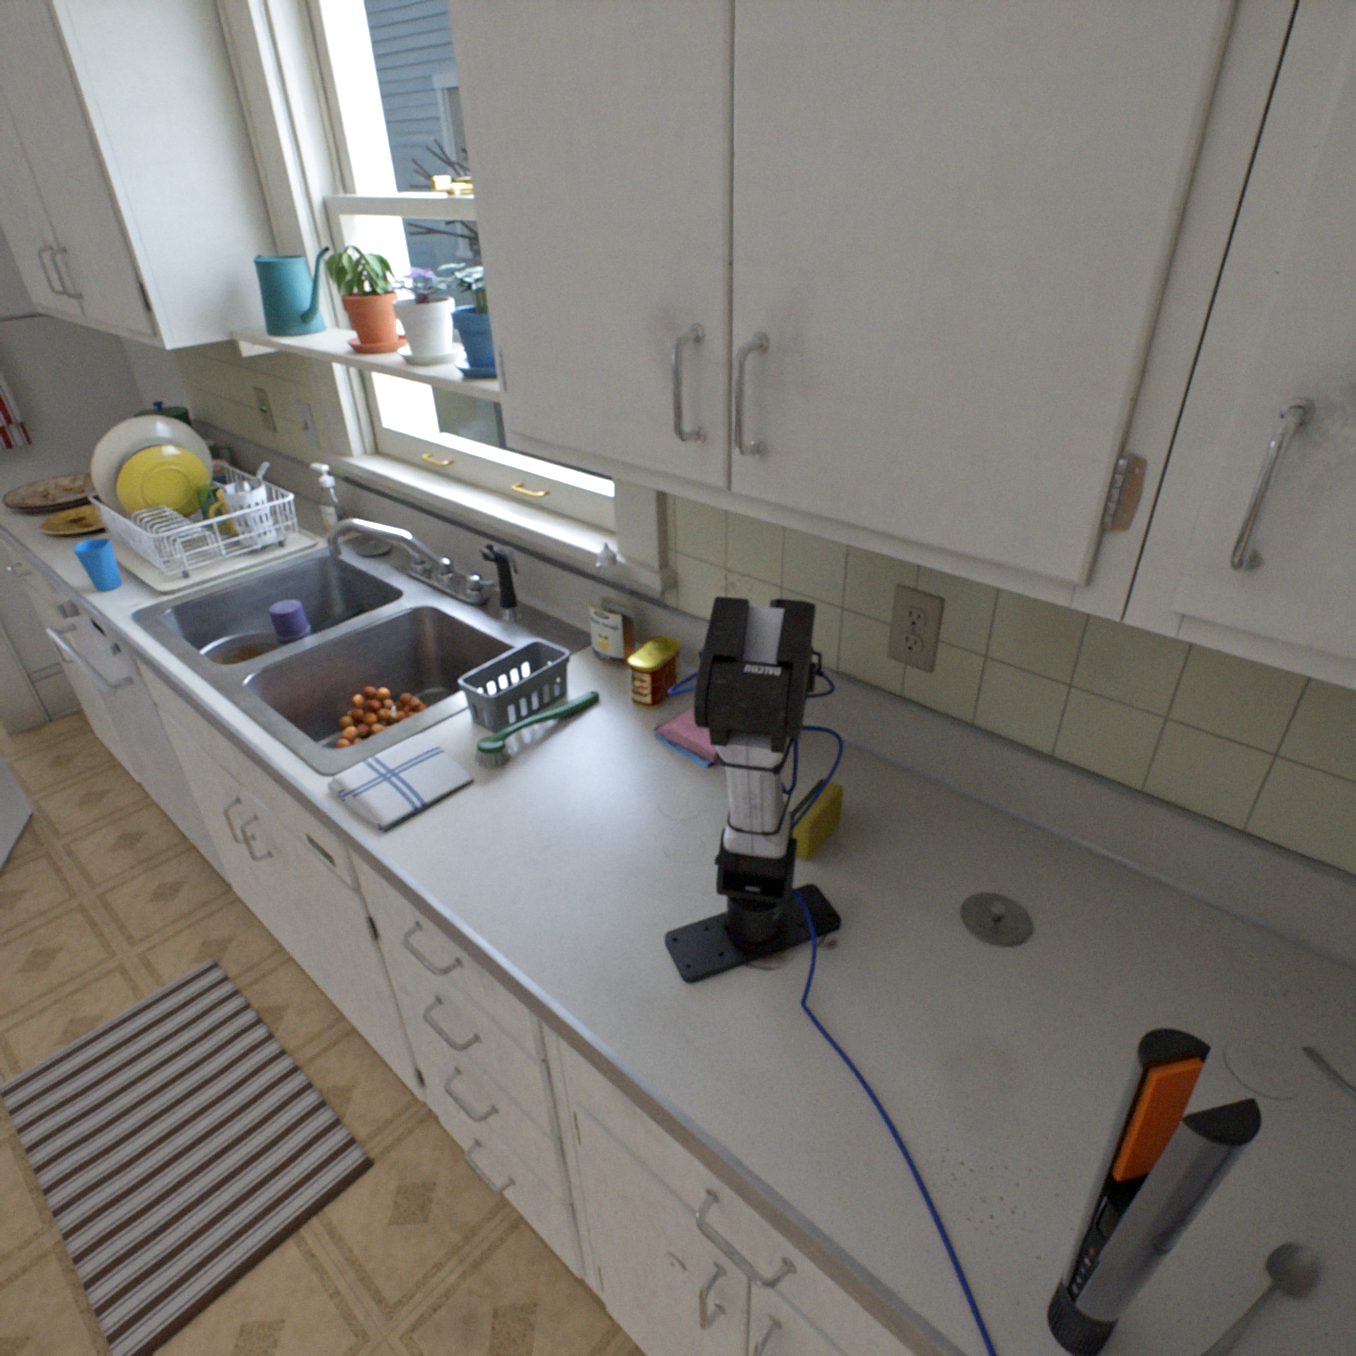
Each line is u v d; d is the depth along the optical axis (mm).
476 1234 1555
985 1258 686
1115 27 495
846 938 968
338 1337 1424
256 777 1471
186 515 2091
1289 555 543
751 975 928
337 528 1648
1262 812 929
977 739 1130
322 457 2071
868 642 1205
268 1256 1533
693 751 1253
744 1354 998
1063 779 1066
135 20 1545
